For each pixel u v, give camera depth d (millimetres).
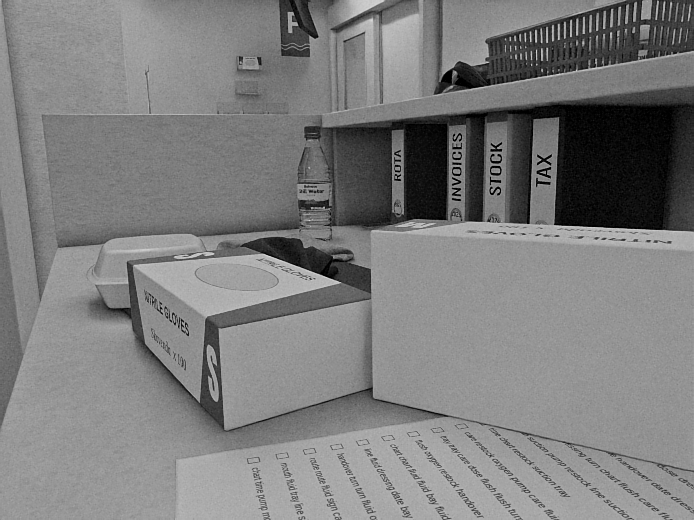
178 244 673
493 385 358
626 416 320
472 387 366
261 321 365
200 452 341
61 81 2120
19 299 1667
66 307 672
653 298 303
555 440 346
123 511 287
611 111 723
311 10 6170
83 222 1134
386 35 5257
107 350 522
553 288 329
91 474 320
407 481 306
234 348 358
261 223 1281
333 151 1314
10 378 1575
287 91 6209
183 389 432
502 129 791
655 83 530
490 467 318
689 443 306
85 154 1116
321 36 6261
